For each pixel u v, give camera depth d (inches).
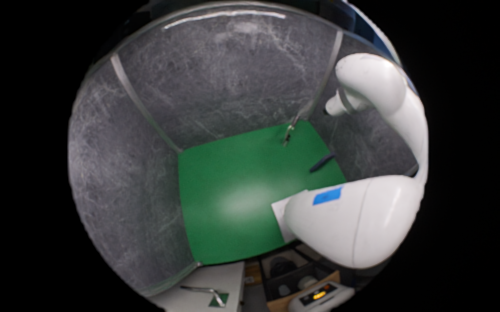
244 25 8.25
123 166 7.74
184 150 23.88
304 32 9.46
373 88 2.90
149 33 4.81
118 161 7.11
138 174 9.95
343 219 2.29
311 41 10.75
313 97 21.78
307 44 11.25
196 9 4.64
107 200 4.32
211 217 17.11
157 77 10.08
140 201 8.85
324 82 17.63
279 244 14.63
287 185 19.79
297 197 7.11
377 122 10.22
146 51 6.55
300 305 4.53
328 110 9.57
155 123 15.07
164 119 15.80
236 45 10.40
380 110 3.29
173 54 8.71
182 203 18.11
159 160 15.52
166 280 4.94
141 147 11.61
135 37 3.80
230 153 23.33
